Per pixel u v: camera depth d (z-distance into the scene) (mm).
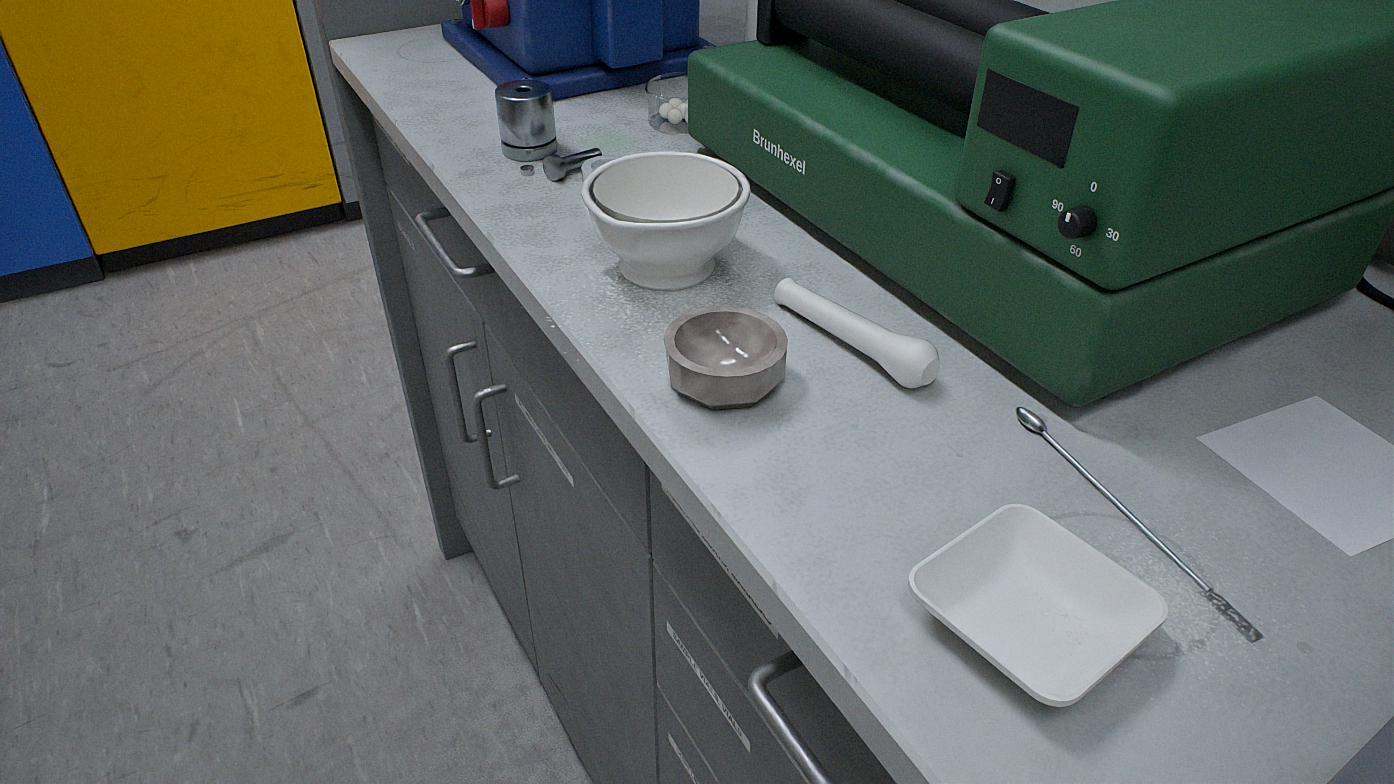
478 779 1337
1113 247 486
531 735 1392
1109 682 417
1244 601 453
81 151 2181
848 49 727
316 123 2408
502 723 1407
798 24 771
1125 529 490
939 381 590
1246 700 410
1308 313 655
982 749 391
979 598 453
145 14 2100
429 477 1538
